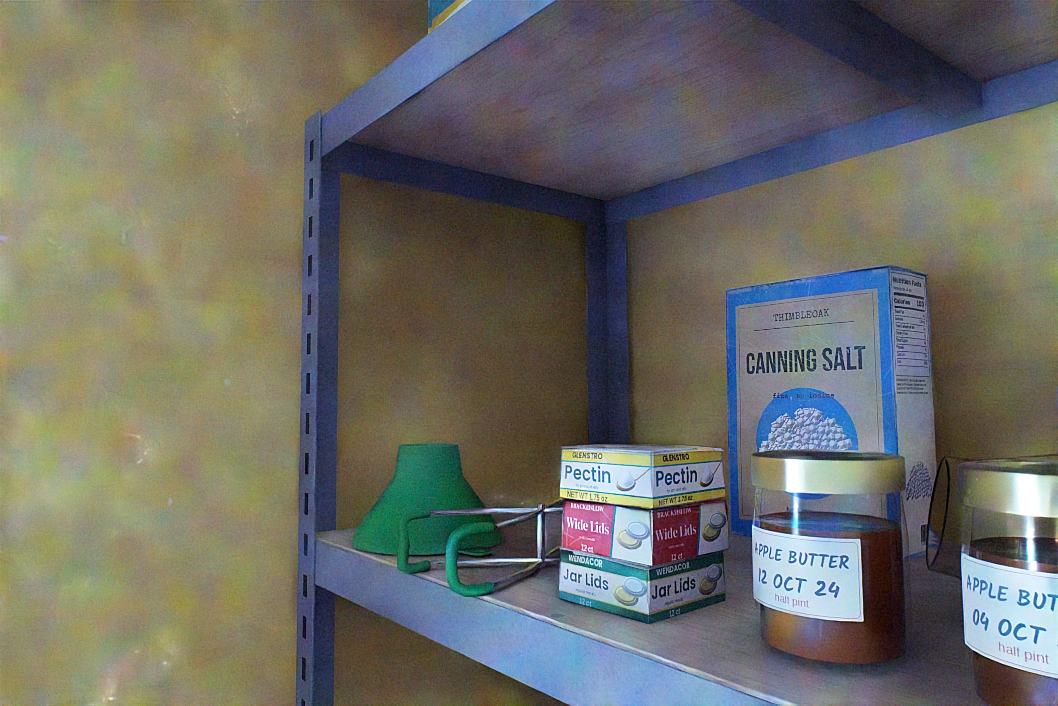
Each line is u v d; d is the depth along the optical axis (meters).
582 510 0.455
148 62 0.676
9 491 0.593
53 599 0.607
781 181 0.806
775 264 0.808
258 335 0.723
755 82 0.627
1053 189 0.606
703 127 0.729
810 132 0.744
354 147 0.767
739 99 0.662
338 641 0.755
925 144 0.688
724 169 0.841
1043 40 0.557
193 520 0.677
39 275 0.614
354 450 0.779
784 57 0.582
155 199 0.673
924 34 0.547
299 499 0.711
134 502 0.648
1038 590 0.265
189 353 0.683
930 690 0.314
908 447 0.585
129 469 0.647
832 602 0.331
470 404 0.873
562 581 0.464
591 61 0.587
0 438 0.591
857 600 0.329
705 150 0.795
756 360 0.678
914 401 0.595
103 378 0.639
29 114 0.617
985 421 0.639
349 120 0.661
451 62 0.527
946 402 0.664
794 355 0.647
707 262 0.881
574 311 0.985
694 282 0.895
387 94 0.604
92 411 0.632
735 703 0.320
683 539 0.431
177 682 0.660
